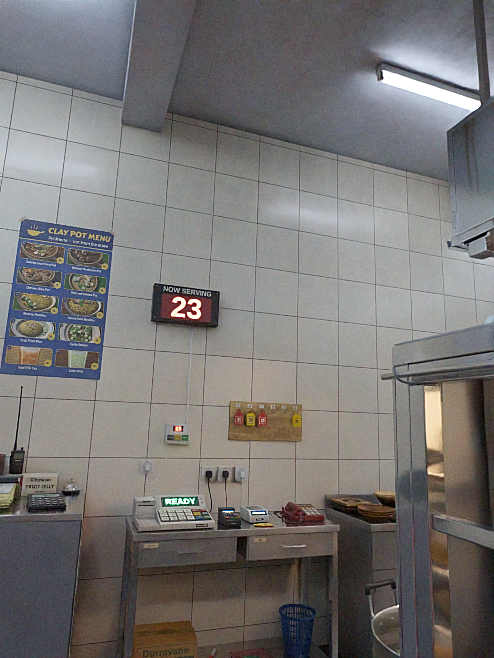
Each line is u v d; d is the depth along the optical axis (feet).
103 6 7.234
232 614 8.366
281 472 9.147
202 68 8.443
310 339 9.881
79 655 7.464
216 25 7.508
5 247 8.167
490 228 4.648
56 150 8.768
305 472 9.315
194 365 8.934
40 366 8.013
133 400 8.440
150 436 8.429
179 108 9.559
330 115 9.608
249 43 7.844
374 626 3.894
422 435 2.534
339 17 7.279
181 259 9.224
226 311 9.352
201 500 7.999
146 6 6.612
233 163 10.004
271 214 10.098
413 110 9.365
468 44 7.704
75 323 8.329
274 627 8.575
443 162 11.169
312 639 8.773
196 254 9.349
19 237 8.267
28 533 5.775
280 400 9.407
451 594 2.708
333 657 7.563
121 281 8.746
